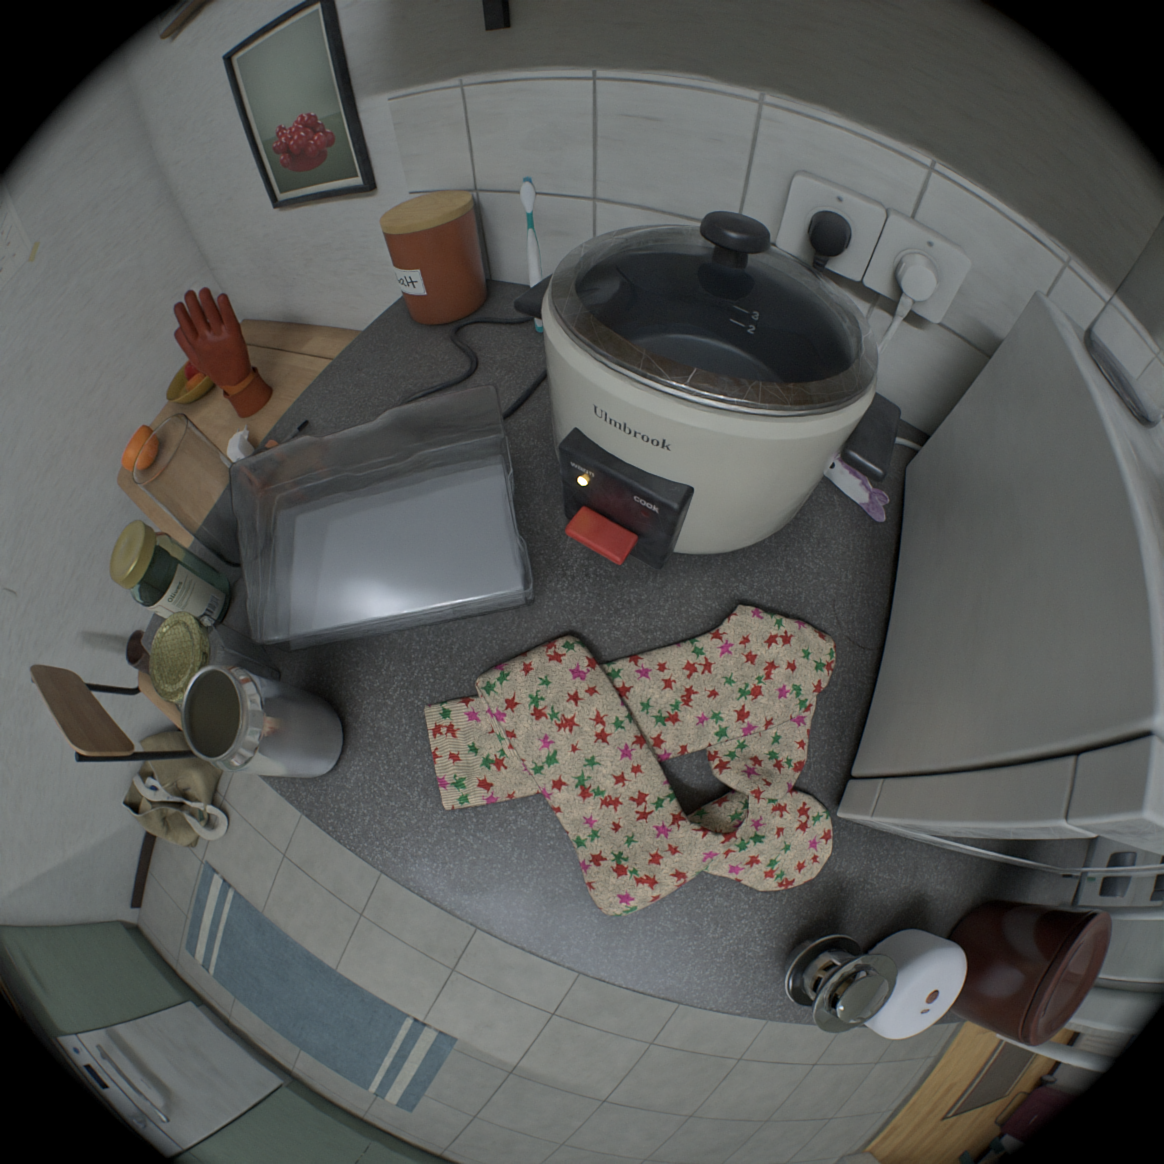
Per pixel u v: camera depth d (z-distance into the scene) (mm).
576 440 272
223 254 595
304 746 249
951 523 265
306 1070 663
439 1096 693
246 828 1033
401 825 285
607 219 383
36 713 496
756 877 262
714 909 261
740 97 203
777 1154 500
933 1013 147
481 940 955
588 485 289
